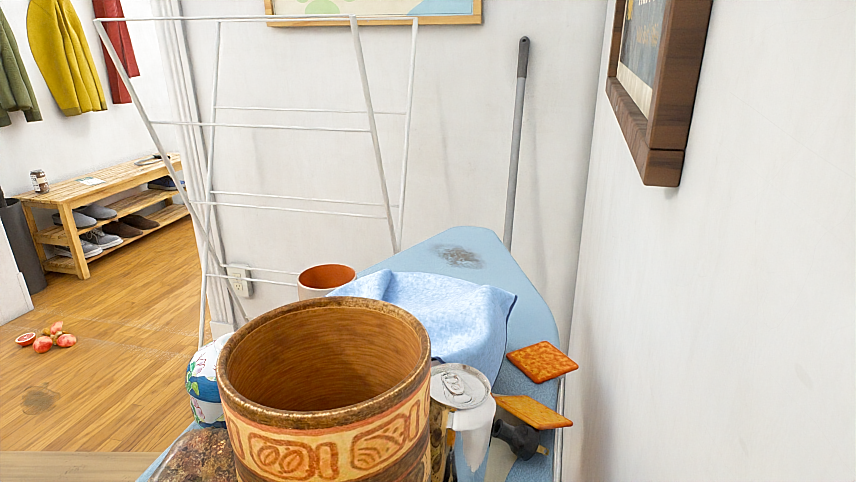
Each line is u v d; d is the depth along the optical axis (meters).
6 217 2.543
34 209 2.925
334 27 1.519
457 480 0.404
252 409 0.273
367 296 0.611
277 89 1.639
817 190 0.138
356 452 0.282
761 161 0.180
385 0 1.446
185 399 1.931
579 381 1.016
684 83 0.282
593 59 1.371
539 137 1.482
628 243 0.499
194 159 1.804
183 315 2.499
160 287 2.774
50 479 0.553
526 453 0.486
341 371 0.405
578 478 0.823
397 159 1.621
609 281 0.638
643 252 0.407
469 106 1.502
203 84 1.701
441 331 0.540
